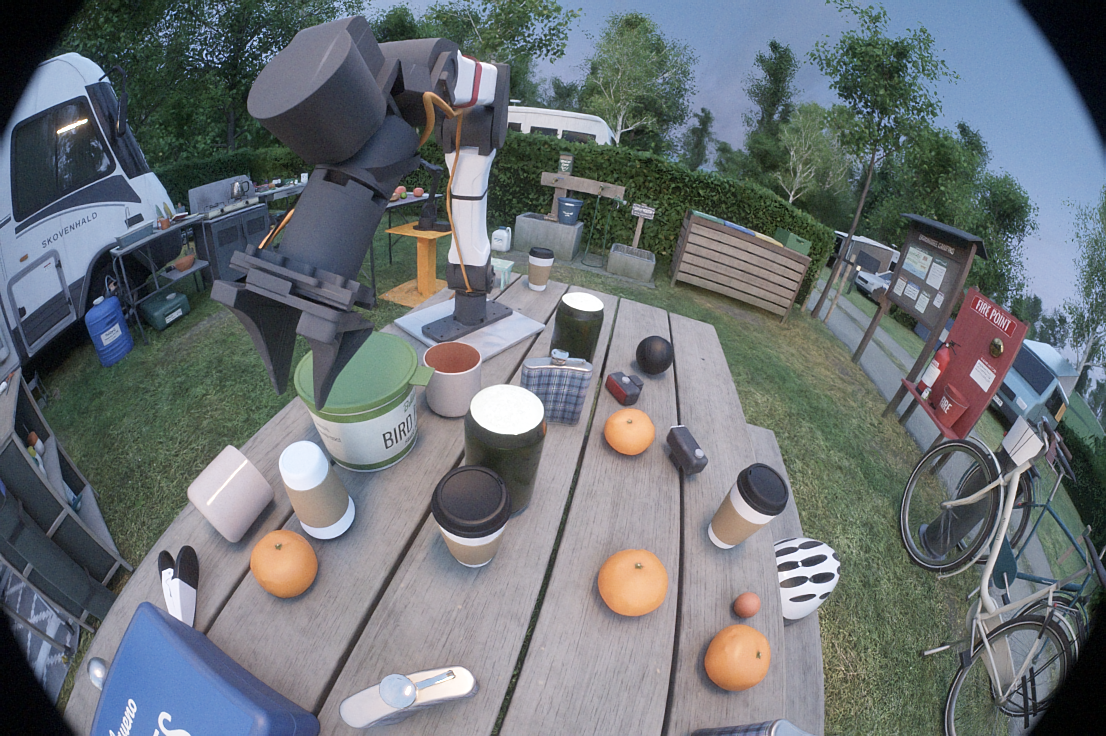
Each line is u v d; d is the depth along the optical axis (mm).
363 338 233
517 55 3447
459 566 297
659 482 425
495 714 184
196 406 1136
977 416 1137
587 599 288
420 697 129
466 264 547
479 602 270
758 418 1807
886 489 1404
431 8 2355
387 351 376
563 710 194
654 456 463
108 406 847
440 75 156
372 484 352
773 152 19205
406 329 621
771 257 3076
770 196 3201
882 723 344
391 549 294
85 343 1068
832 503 1309
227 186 1951
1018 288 4667
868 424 1972
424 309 691
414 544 306
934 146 3585
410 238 3660
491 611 265
